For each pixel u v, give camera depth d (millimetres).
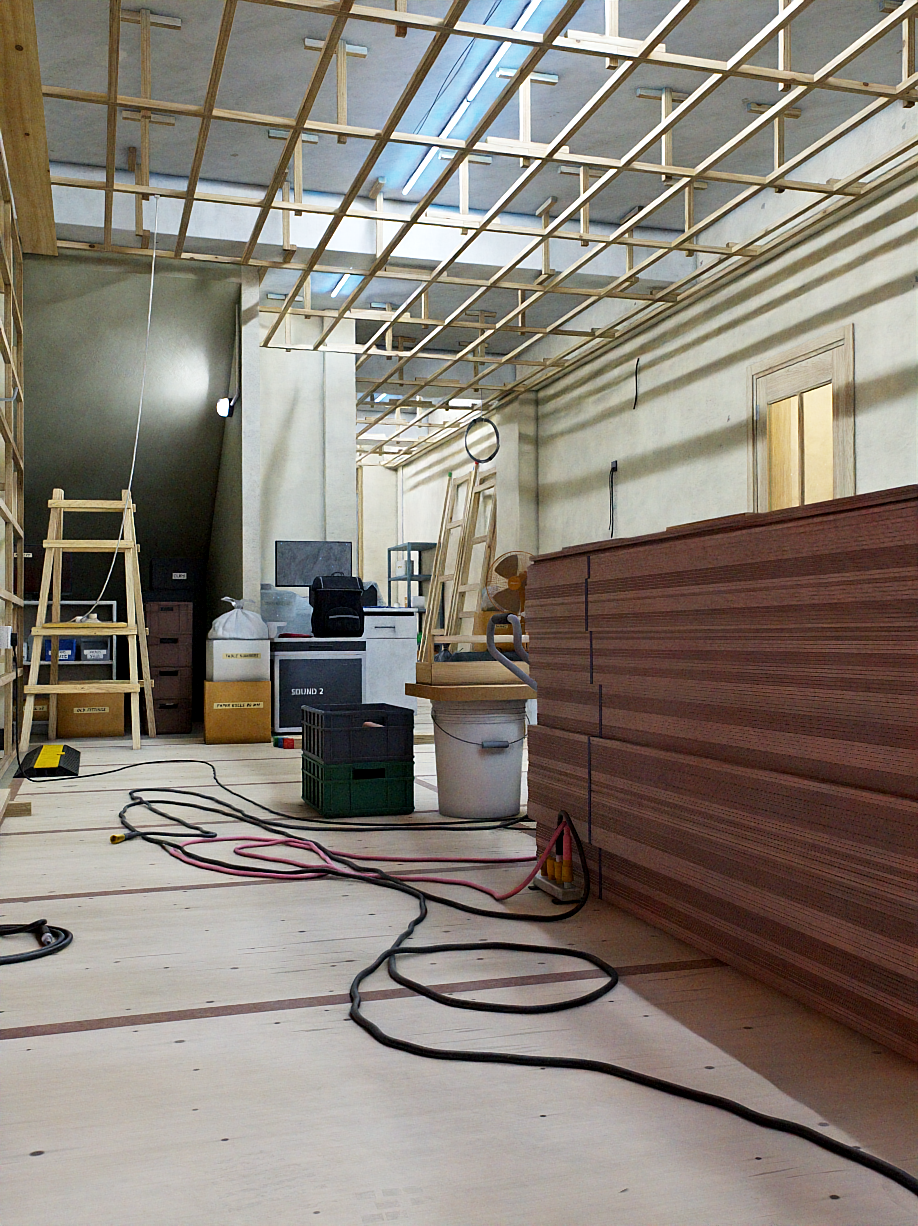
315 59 5109
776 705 1875
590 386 9275
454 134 5862
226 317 6931
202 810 3833
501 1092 1454
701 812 2074
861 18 4823
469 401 11670
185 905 2476
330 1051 1600
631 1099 1432
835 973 1723
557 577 2714
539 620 2820
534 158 5172
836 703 1705
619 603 2390
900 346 5734
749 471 7001
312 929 2263
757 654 1906
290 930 2257
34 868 2893
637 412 8474
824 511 1743
